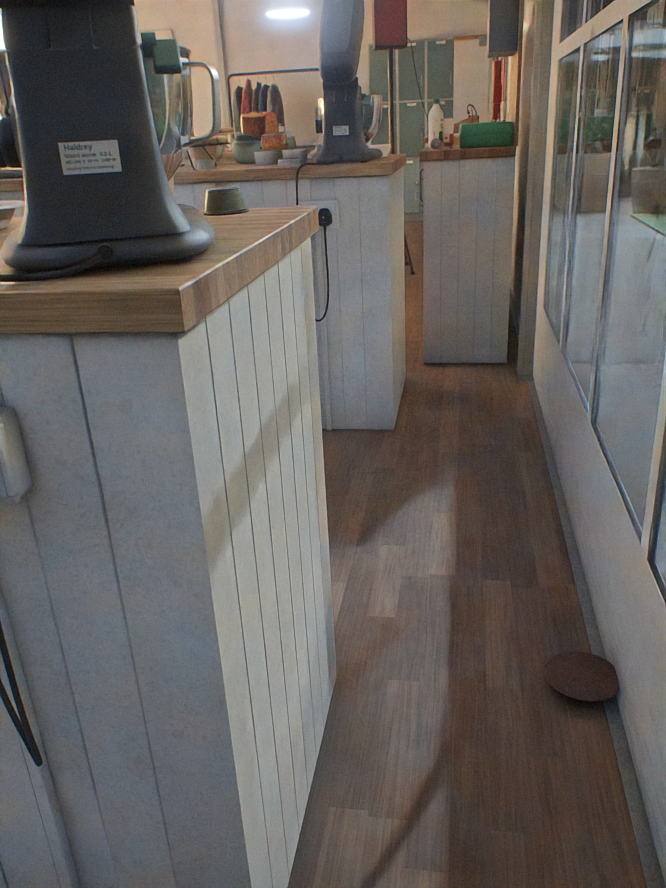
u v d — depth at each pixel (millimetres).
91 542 745
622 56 1463
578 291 4743
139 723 834
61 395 684
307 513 1211
